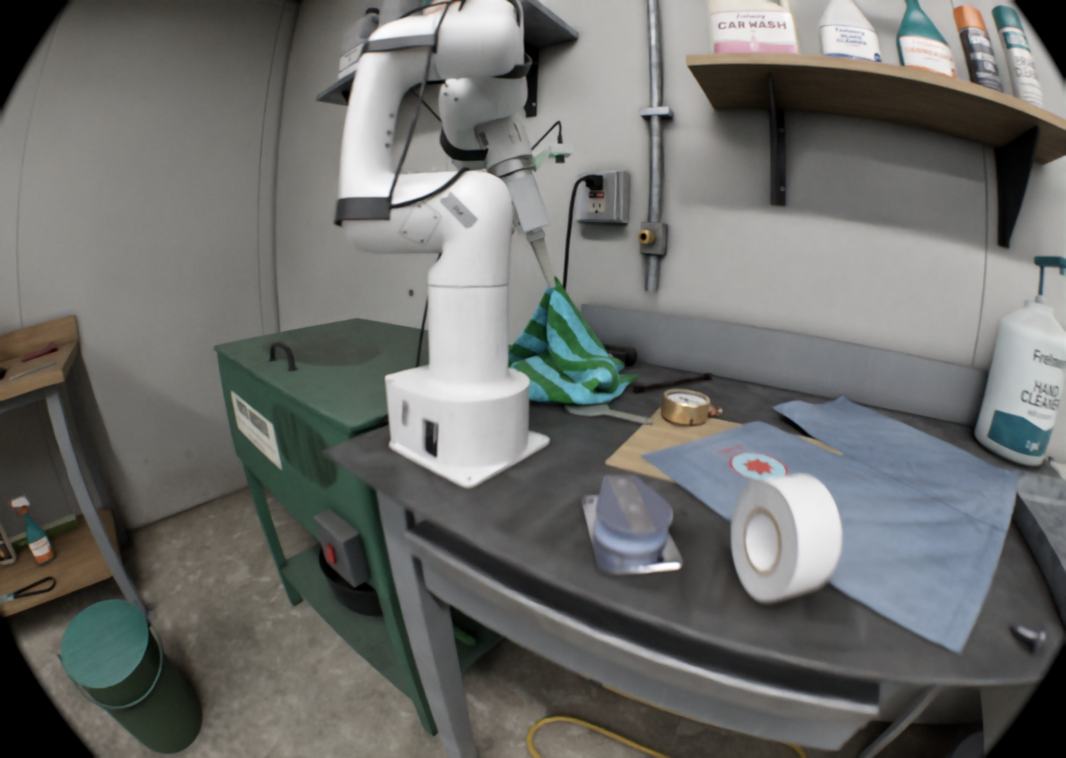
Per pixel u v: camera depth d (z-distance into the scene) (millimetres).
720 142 660
